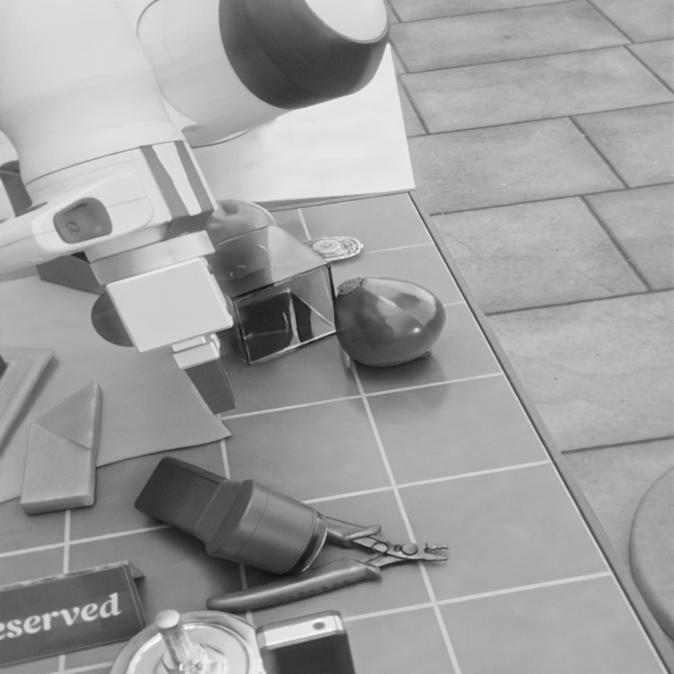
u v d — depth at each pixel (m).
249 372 0.747
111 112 0.525
